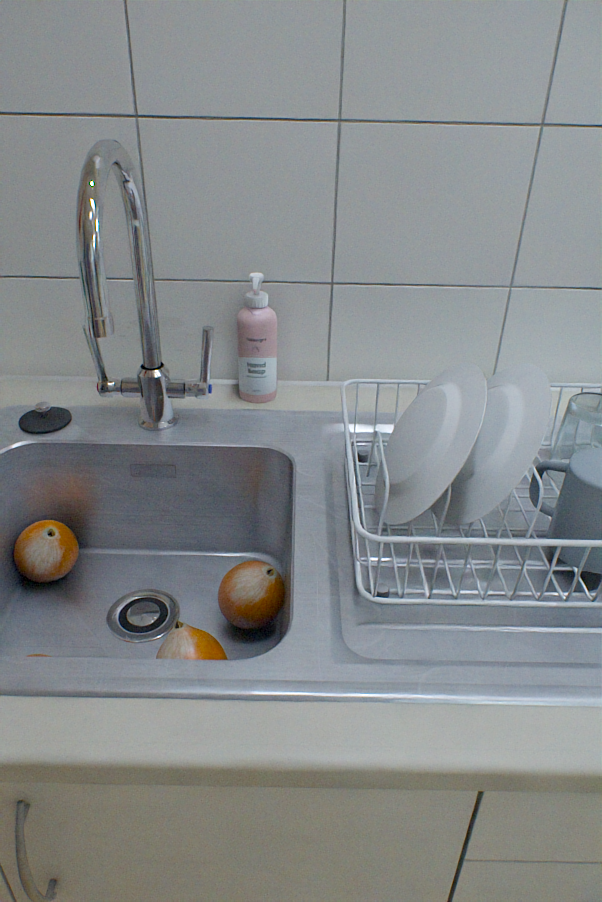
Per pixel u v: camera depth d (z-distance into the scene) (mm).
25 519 885
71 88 802
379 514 700
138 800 563
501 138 827
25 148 837
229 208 874
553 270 915
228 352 983
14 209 877
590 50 776
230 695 530
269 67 788
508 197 864
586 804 561
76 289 934
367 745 498
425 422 658
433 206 871
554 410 953
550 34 768
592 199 865
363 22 764
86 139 831
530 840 592
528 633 600
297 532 705
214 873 627
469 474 644
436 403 655
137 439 859
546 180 853
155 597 860
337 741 501
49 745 494
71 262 914
